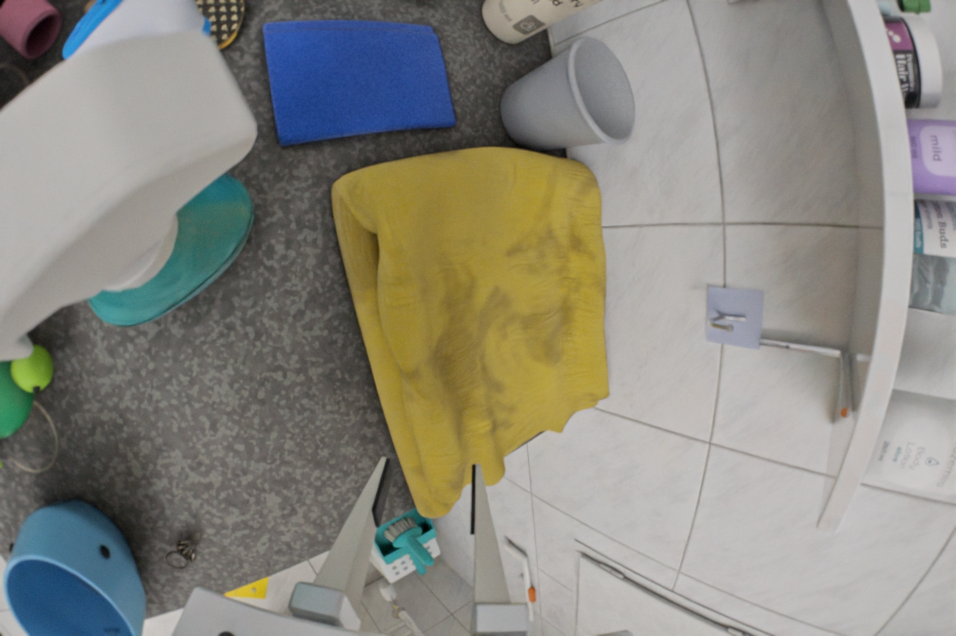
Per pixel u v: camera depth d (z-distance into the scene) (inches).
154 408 7.20
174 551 7.04
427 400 10.33
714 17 9.27
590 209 14.57
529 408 16.29
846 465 5.66
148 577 6.55
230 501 8.70
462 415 13.17
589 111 13.96
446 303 12.27
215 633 2.24
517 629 3.28
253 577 9.06
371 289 10.19
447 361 12.46
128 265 2.18
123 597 4.28
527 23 11.69
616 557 20.89
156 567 6.81
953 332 5.65
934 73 3.09
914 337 6.94
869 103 4.06
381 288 9.73
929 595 5.15
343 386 11.03
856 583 8.46
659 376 16.06
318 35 8.28
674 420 15.85
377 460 12.06
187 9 4.56
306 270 9.88
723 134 10.95
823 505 6.38
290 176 9.13
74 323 5.50
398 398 11.13
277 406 9.67
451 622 39.37
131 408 6.73
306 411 10.28
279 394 9.69
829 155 8.14
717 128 11.04
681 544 16.58
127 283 2.27
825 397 10.02
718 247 12.49
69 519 4.18
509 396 15.30
